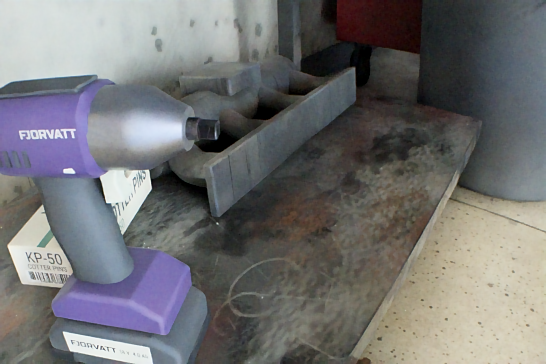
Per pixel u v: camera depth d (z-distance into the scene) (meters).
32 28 0.684
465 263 0.774
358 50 1.380
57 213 0.322
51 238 0.458
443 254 0.796
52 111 0.261
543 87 0.727
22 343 0.427
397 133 0.701
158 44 0.921
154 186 0.619
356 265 0.469
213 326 0.424
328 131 0.714
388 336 0.670
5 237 0.564
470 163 0.912
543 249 0.787
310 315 0.424
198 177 0.565
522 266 0.756
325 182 0.594
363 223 0.521
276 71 0.755
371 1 1.213
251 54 1.193
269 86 0.736
